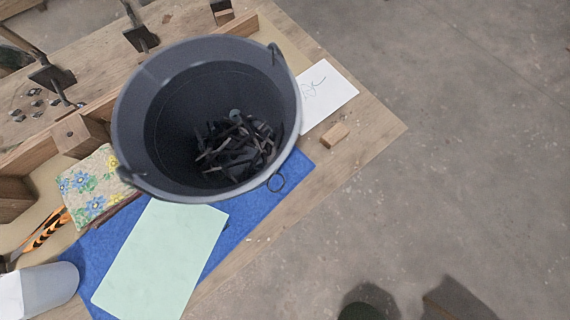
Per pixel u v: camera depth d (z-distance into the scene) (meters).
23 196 0.484
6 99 0.593
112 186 0.471
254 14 0.609
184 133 0.461
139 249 0.461
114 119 0.304
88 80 0.610
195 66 0.383
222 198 0.268
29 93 0.586
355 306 1.047
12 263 0.461
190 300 0.436
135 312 0.426
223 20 0.618
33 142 0.490
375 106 0.574
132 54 0.638
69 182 0.476
